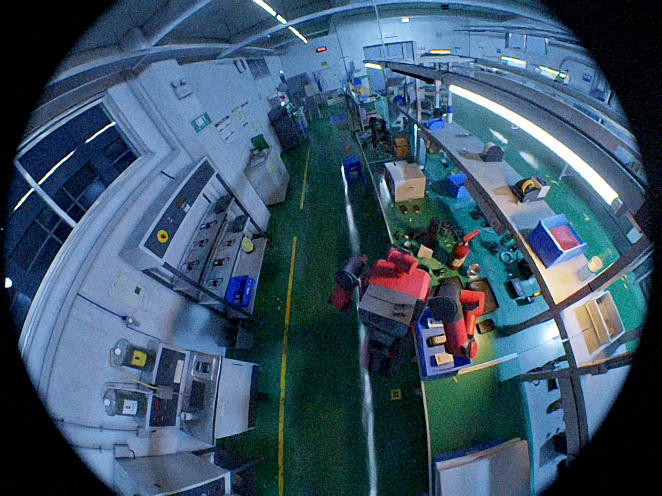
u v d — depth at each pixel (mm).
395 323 631
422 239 1418
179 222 1350
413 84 1940
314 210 3333
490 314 996
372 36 5472
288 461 1258
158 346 1108
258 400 1594
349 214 3033
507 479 294
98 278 869
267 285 2647
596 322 345
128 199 1154
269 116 4480
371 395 1528
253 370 1760
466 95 575
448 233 1340
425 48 5587
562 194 1972
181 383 1172
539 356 710
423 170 1881
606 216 1379
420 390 1277
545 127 277
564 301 455
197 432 932
